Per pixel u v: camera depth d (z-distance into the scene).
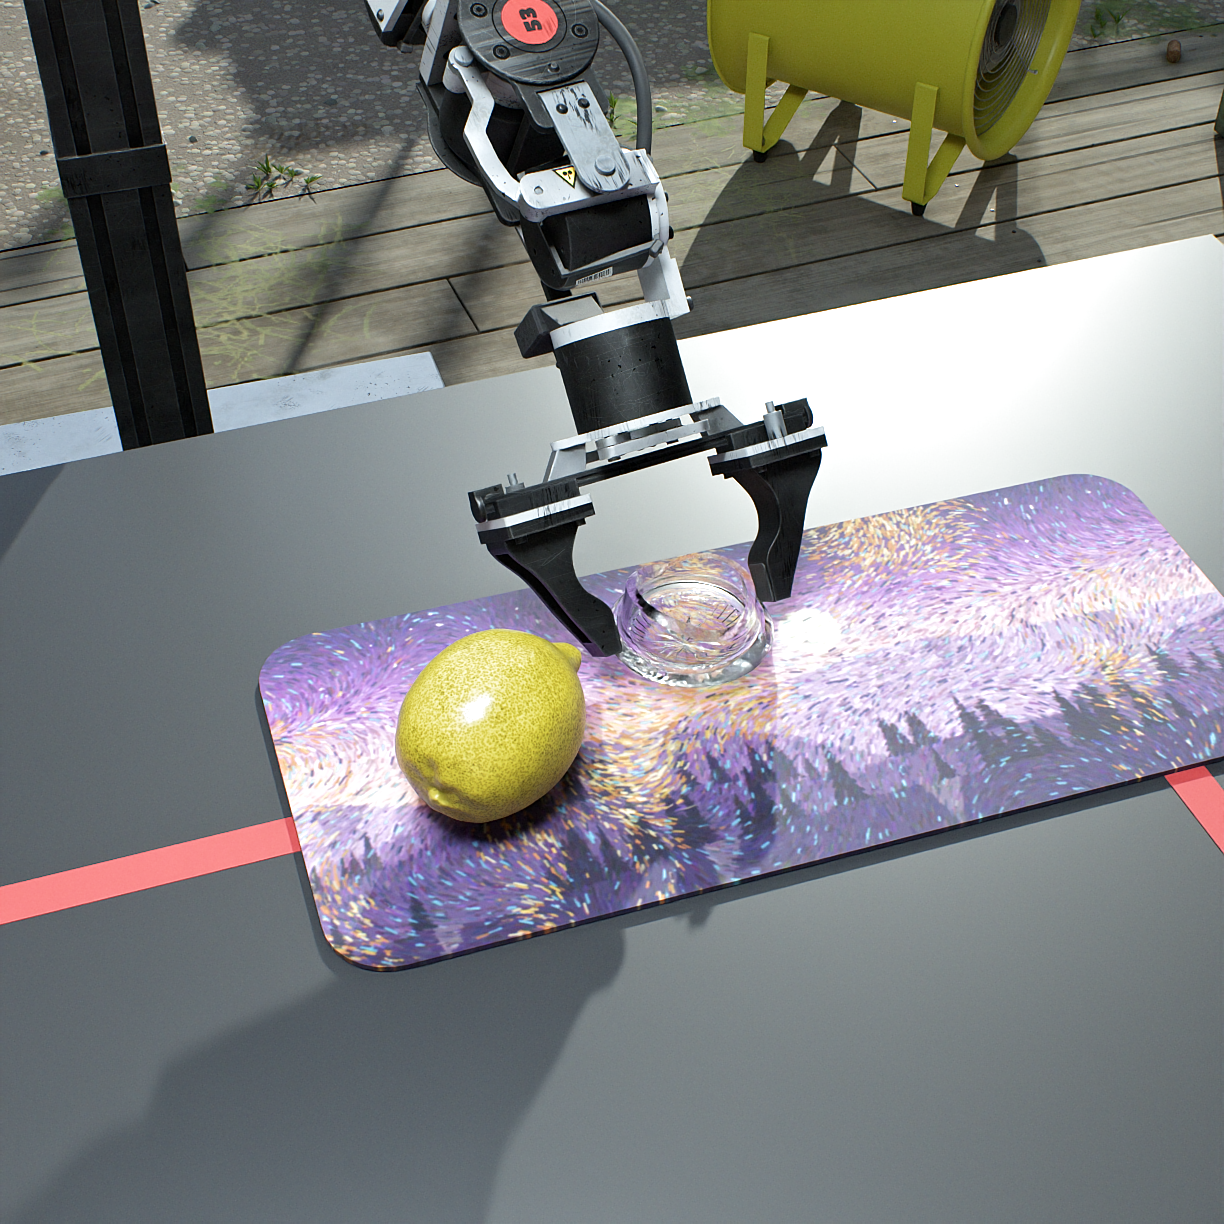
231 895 0.775
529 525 0.818
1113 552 0.935
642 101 0.864
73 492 0.974
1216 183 2.654
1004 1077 0.710
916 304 1.109
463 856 0.786
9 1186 0.675
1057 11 2.606
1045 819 0.807
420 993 0.738
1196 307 1.108
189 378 1.183
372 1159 0.683
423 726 0.760
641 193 0.832
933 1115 0.697
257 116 2.795
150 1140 0.689
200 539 0.946
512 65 0.820
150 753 0.835
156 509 0.964
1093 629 0.892
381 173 2.668
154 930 0.761
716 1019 0.729
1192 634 0.890
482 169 0.819
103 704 0.858
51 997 0.736
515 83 0.821
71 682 0.869
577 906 0.767
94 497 0.971
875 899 0.774
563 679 0.782
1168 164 2.695
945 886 0.779
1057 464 0.994
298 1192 0.673
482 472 0.988
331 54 2.950
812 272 2.476
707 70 2.909
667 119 2.791
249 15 3.055
